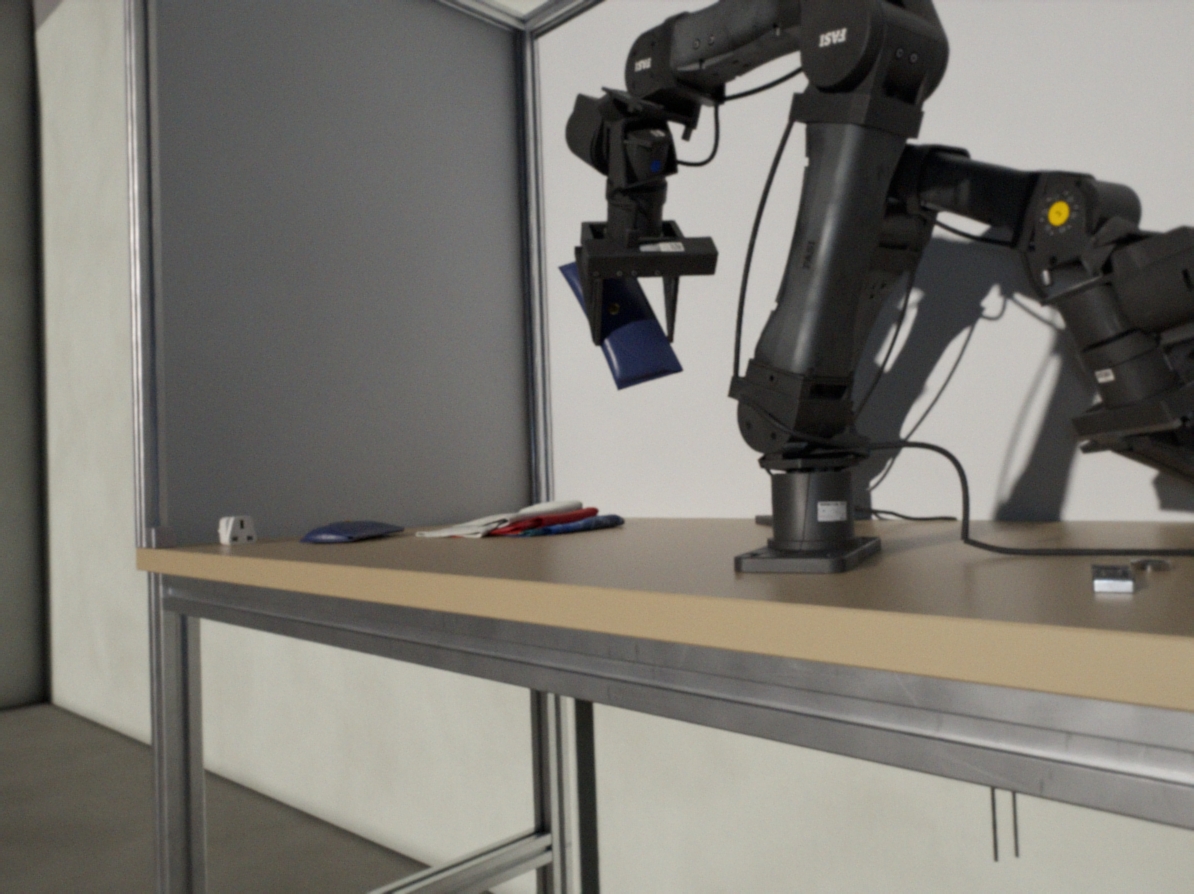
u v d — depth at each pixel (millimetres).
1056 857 1107
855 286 658
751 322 1316
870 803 1271
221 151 1248
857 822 1284
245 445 1254
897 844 1244
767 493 1298
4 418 3637
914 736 422
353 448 1373
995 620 388
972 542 657
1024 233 762
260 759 2470
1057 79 1019
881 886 1260
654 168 841
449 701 1910
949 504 1109
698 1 1382
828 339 657
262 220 1286
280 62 1317
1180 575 514
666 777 1517
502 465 1579
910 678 423
